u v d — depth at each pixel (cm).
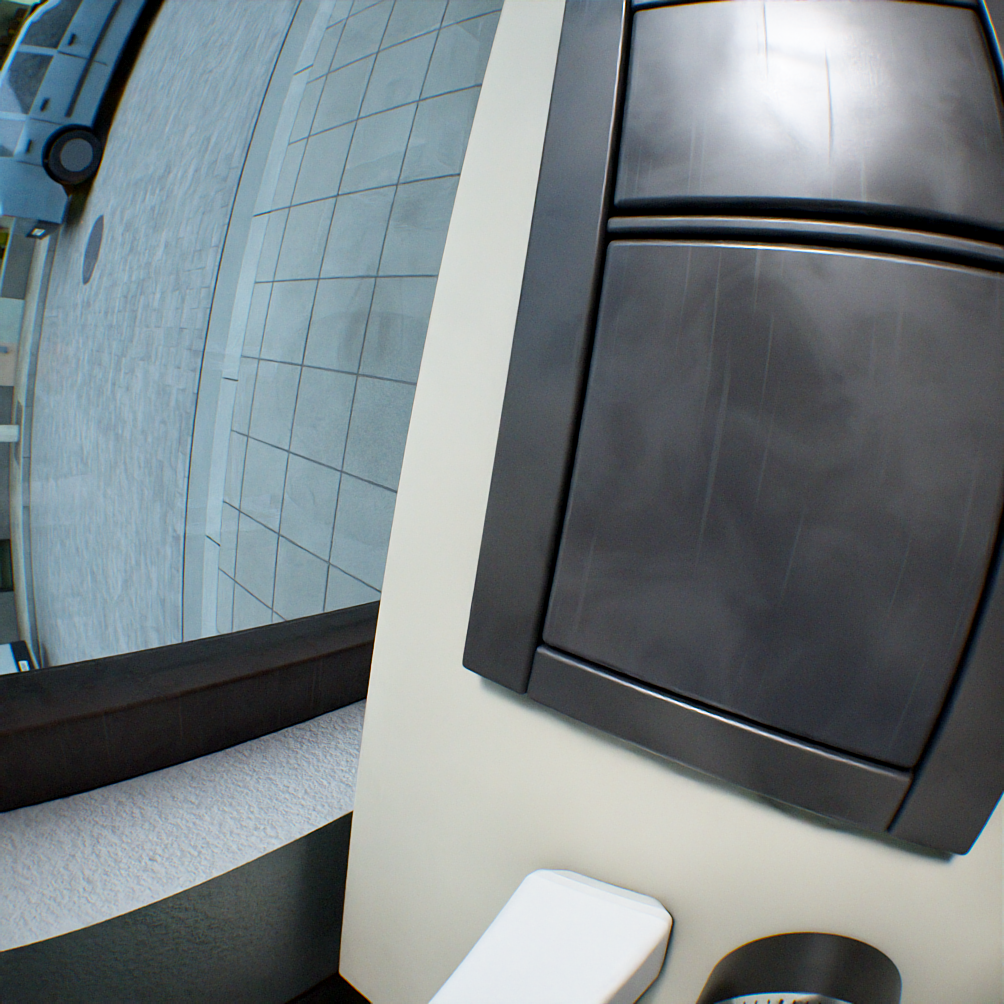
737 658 12.2
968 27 6.7
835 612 10.8
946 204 8.5
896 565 9.9
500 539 16.5
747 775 12.1
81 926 15.3
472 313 18.4
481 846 19.1
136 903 18.0
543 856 17.4
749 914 12.8
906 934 9.7
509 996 10.8
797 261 10.9
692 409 12.7
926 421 9.4
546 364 15.3
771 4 9.9
